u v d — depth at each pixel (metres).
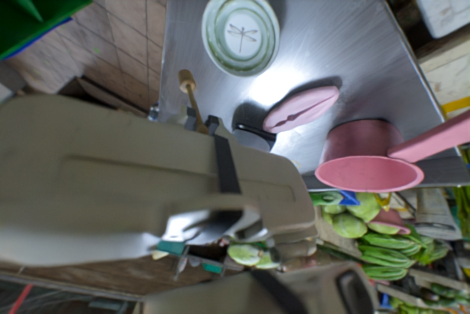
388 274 0.934
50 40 1.385
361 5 0.125
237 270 2.518
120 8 0.918
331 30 0.148
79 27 1.145
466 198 0.472
